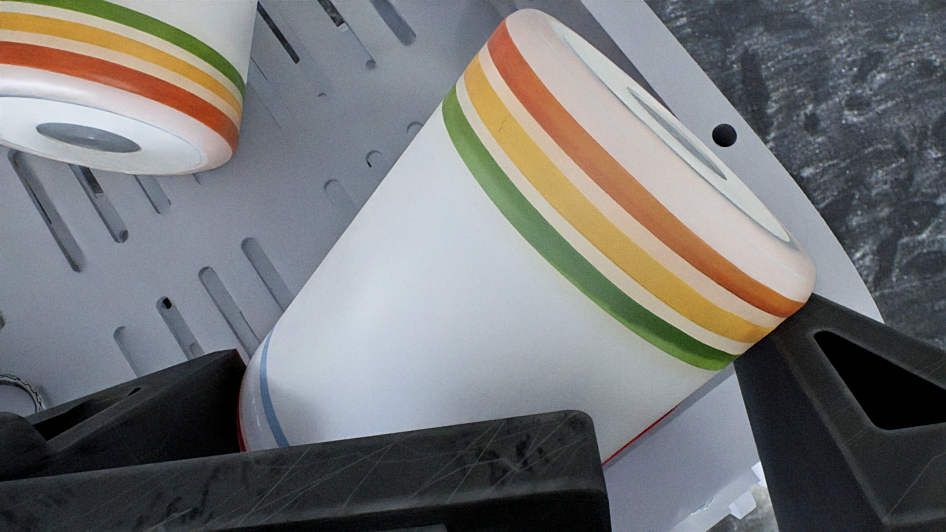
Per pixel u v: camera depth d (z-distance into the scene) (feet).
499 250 0.222
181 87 0.355
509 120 0.220
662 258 0.205
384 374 0.253
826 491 0.245
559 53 0.215
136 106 0.340
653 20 0.359
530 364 0.230
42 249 0.477
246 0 0.410
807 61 1.120
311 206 0.475
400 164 0.274
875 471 0.216
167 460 0.274
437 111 0.267
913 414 0.257
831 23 1.130
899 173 1.083
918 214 1.071
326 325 0.275
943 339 1.038
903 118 1.098
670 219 0.199
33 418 0.268
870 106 1.103
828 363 0.261
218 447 0.317
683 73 0.354
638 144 0.198
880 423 0.275
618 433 0.260
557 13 0.401
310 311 0.289
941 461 0.214
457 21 0.494
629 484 0.410
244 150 0.484
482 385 0.238
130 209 0.480
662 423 0.416
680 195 0.197
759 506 1.007
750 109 1.110
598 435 0.255
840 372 0.282
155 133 0.375
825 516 0.249
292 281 0.467
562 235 0.211
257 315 0.464
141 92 0.337
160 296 0.468
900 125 1.096
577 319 0.219
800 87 1.113
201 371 0.313
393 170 0.281
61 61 0.316
